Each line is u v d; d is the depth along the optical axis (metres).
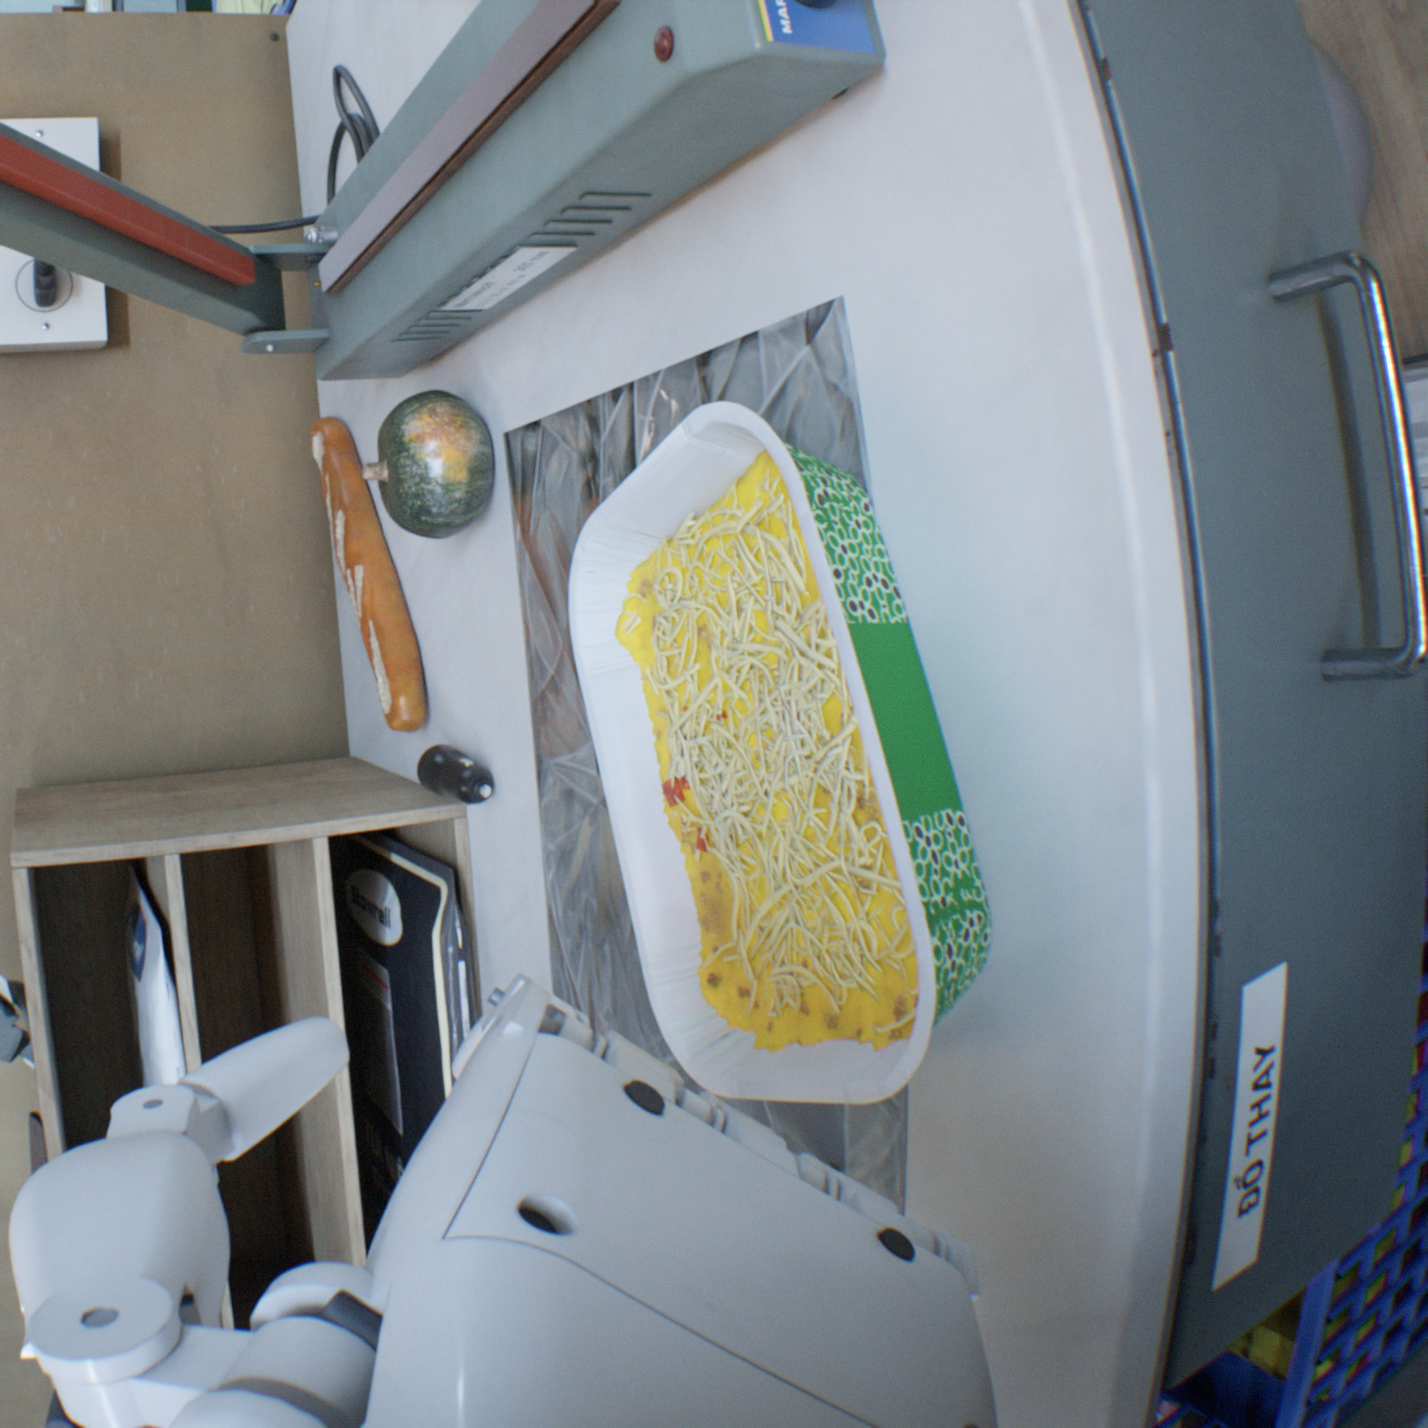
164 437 0.892
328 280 0.596
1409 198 0.569
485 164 0.412
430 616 0.678
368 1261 0.105
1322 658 0.261
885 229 0.297
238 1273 0.745
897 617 0.287
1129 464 0.223
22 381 0.875
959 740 0.273
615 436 0.455
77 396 0.882
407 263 0.501
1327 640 0.263
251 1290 0.719
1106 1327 0.194
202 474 0.893
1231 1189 0.227
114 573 0.865
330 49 0.829
